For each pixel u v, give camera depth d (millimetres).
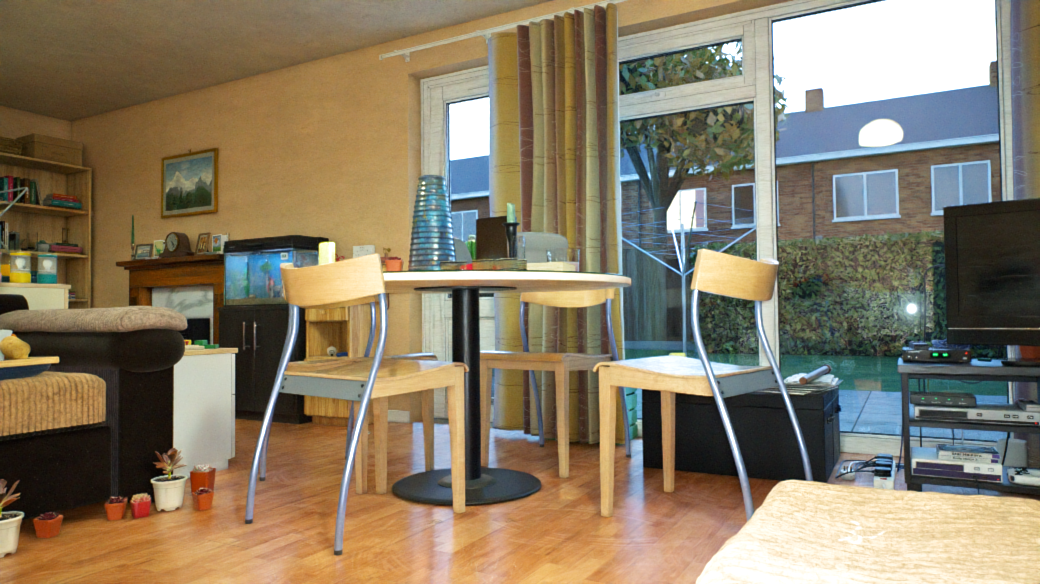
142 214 5444
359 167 4391
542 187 3610
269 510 2295
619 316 3343
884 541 823
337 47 4380
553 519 2159
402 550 1887
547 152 3539
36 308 2949
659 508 2269
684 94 3537
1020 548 745
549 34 3564
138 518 2218
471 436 2551
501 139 3737
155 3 3744
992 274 2307
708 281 1957
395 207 4246
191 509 2317
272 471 2880
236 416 4417
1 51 4387
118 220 5592
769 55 3354
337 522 1860
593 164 3418
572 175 3465
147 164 5427
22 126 5620
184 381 2775
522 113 3626
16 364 2067
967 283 2352
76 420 2163
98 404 2227
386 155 4289
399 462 3032
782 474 2623
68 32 4109
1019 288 2259
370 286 1981
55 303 3015
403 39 4245
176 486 2304
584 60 3483
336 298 2006
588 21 3441
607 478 2175
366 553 1866
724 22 3449
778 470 2630
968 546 766
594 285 2503
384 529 2076
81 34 4140
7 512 1941
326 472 2850
